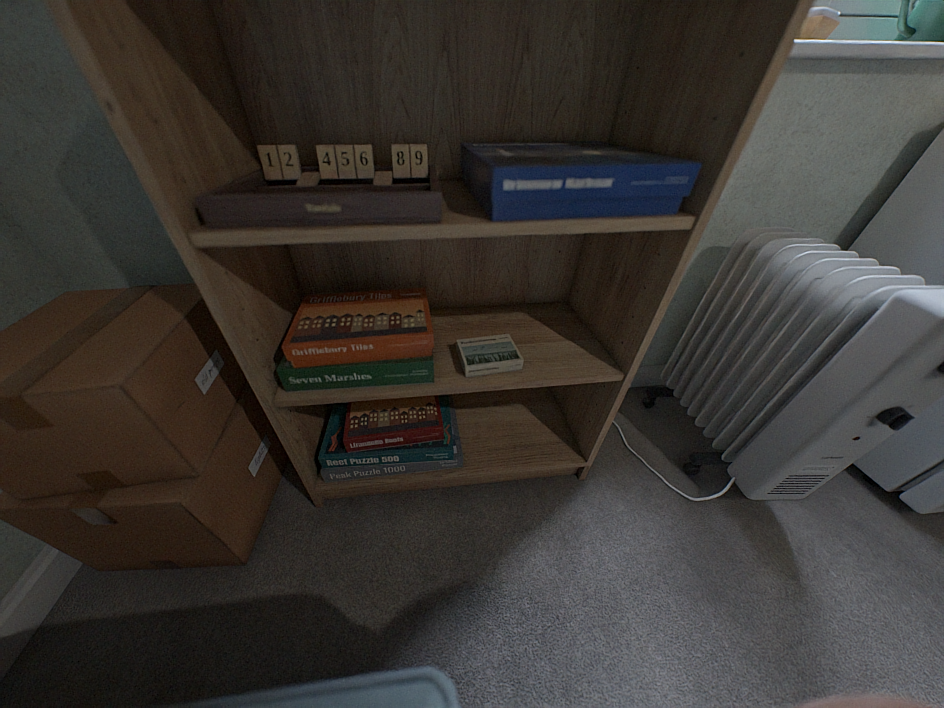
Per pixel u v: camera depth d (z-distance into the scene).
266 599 0.705
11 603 0.633
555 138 0.670
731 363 0.863
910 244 0.791
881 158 0.805
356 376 0.624
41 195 0.665
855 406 0.583
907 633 0.661
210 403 0.658
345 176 0.572
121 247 0.742
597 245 0.750
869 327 0.560
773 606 0.696
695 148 0.475
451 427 0.845
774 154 0.771
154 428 0.518
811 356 0.648
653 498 0.883
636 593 0.714
